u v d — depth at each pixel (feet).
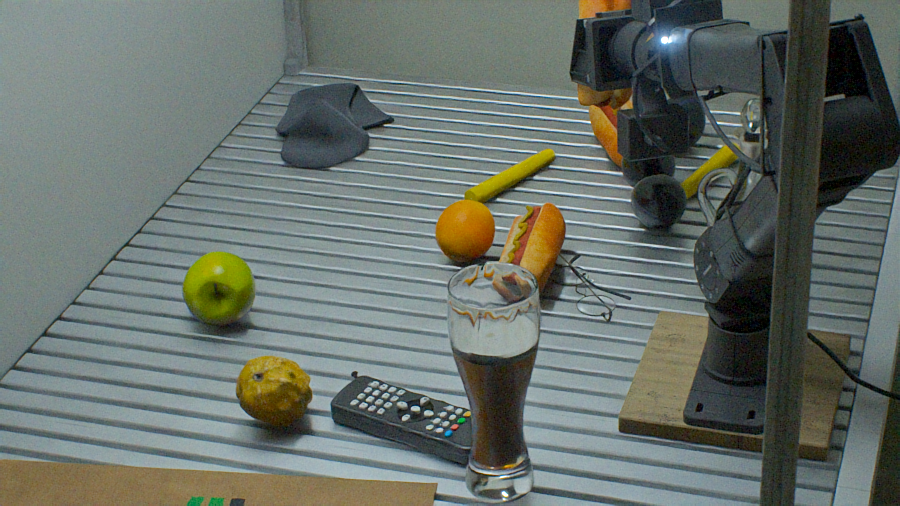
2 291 5.678
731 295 5.277
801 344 3.362
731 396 5.323
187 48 6.777
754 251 5.014
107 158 6.258
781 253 3.274
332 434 5.404
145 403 5.579
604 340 5.819
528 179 6.822
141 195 6.550
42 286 5.923
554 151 6.991
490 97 7.453
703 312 5.912
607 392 5.534
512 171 6.720
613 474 5.163
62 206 5.989
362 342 5.859
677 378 5.475
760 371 5.376
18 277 5.765
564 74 7.824
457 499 5.106
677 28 5.242
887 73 7.356
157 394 5.620
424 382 5.617
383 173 6.888
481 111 7.341
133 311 6.092
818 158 3.200
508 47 7.842
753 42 4.733
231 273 5.833
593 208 6.571
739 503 5.022
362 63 8.117
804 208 3.212
